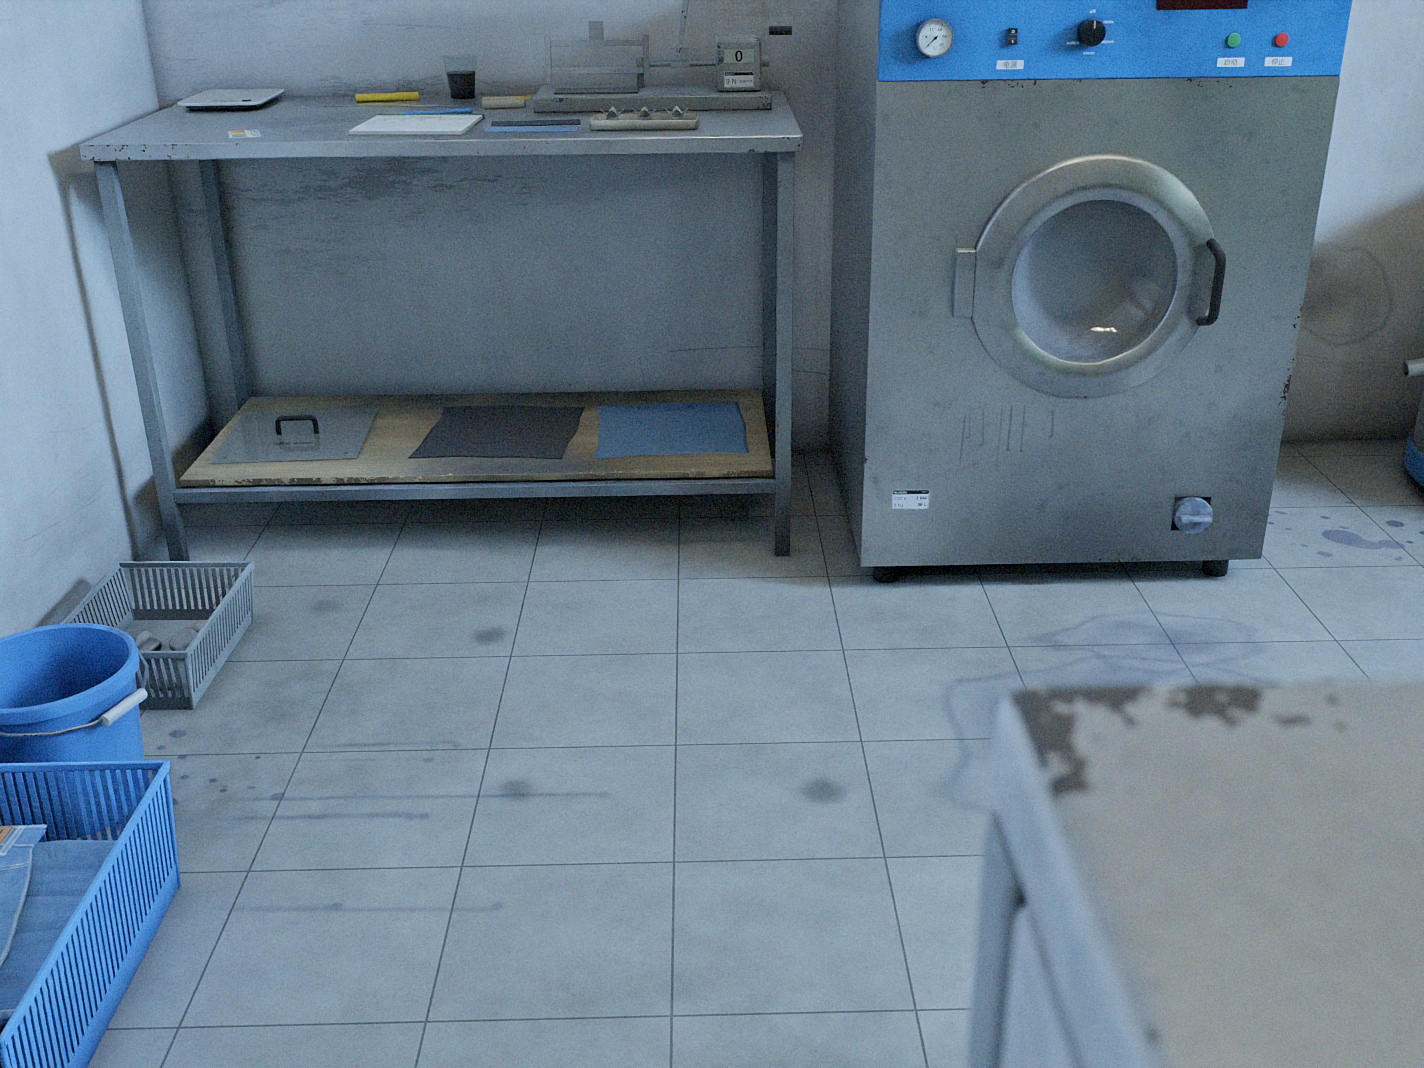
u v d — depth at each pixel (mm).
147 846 1829
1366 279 3315
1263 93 2376
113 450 2818
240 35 3033
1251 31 2334
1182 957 140
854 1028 1705
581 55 3066
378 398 3288
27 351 2463
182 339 3207
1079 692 186
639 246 3243
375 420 3152
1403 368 3022
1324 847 156
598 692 2423
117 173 2580
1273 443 2640
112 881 1715
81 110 2698
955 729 2307
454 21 3032
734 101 2824
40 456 2505
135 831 1785
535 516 3106
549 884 1957
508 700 2402
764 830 2064
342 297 3276
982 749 2253
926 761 2223
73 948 1612
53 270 2569
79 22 2696
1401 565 2846
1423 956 140
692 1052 1672
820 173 3184
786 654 2537
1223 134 2402
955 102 2370
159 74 3062
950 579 2806
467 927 1877
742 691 2422
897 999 1749
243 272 3246
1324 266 3300
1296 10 2322
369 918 1895
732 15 3040
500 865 1996
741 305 3306
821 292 3298
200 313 3284
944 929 1865
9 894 1734
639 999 1753
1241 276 2506
